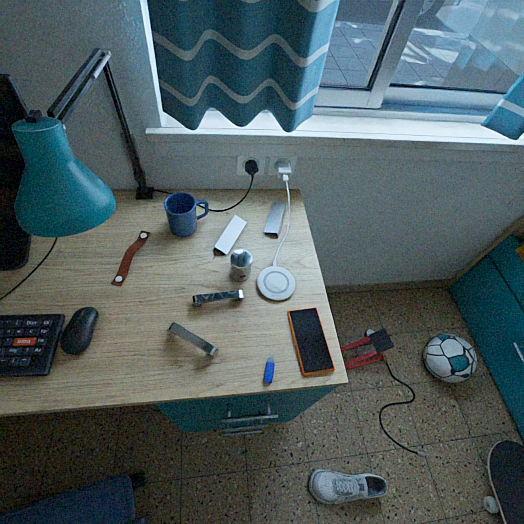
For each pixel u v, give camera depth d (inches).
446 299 68.06
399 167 39.13
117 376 25.14
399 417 53.10
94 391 24.32
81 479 43.68
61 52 24.54
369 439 50.68
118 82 26.99
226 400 28.05
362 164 38.08
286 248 34.45
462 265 63.34
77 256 31.08
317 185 40.20
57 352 25.66
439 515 45.67
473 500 47.17
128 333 27.25
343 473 47.57
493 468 46.19
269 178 38.32
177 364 26.21
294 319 29.29
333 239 50.56
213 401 27.78
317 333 28.73
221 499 44.18
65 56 24.81
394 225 49.26
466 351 52.01
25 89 26.48
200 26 21.90
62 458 44.82
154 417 49.23
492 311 57.31
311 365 26.98
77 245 31.81
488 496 46.72
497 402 56.26
